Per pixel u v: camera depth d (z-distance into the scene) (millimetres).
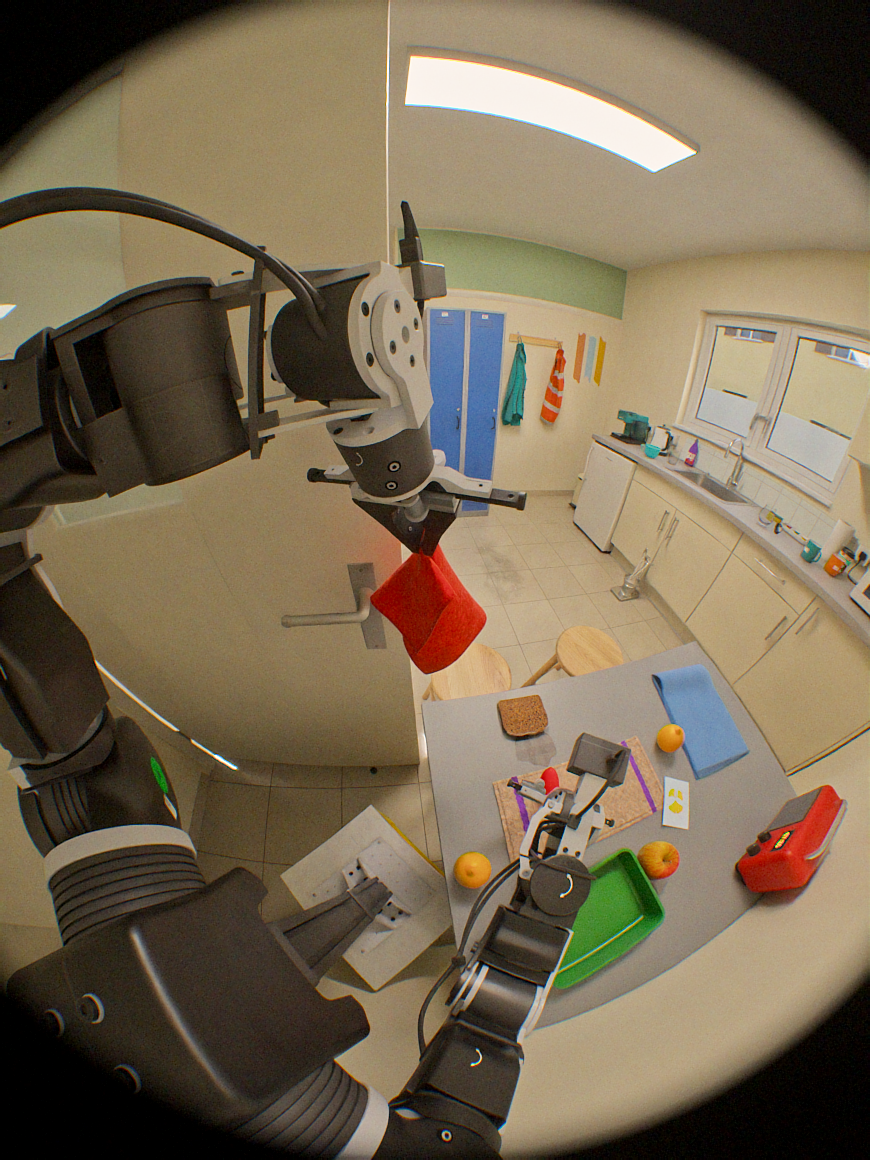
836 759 402
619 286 1791
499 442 2793
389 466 160
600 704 606
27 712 63
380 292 89
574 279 1785
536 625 1743
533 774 493
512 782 381
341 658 572
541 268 1733
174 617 467
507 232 1489
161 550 371
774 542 887
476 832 416
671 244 1008
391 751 979
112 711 587
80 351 51
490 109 336
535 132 439
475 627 371
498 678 985
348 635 527
